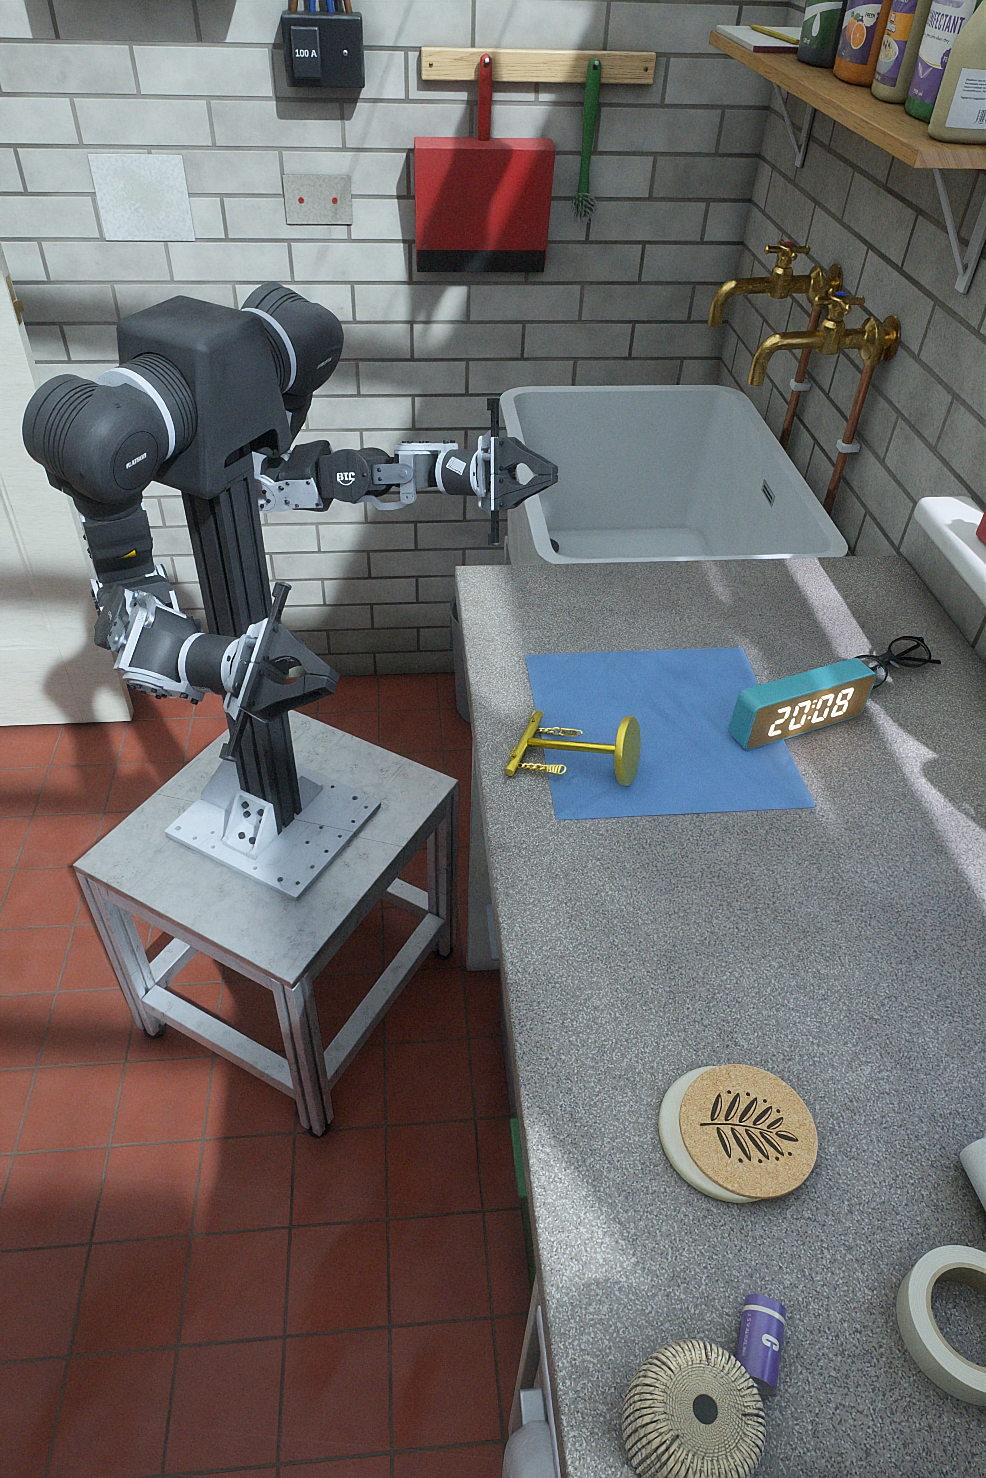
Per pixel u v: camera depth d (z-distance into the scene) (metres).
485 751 1.021
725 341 2.011
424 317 1.931
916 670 1.146
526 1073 0.757
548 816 0.956
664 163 1.785
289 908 1.400
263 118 1.680
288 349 1.088
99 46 1.591
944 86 0.979
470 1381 1.383
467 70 1.645
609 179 1.795
